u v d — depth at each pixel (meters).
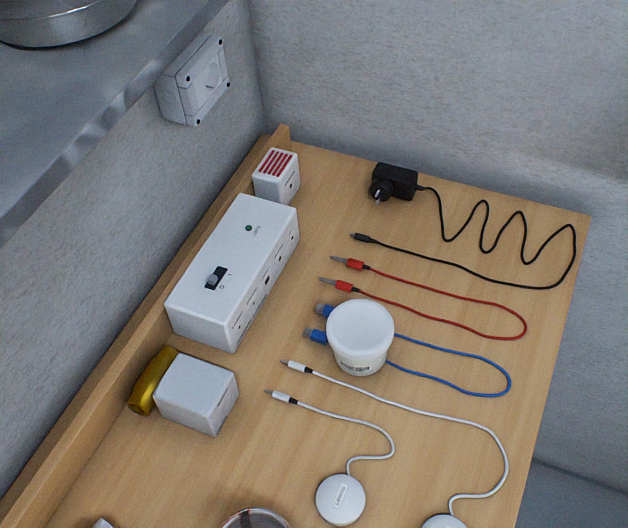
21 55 0.562
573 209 1.157
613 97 0.982
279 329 1.011
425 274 1.062
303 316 1.023
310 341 0.995
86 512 0.853
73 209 0.856
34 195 0.470
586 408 1.551
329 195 1.180
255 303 1.008
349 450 0.888
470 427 0.900
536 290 1.033
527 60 0.994
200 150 1.106
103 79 0.536
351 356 0.895
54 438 0.918
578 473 1.769
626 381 1.427
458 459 0.873
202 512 0.846
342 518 0.816
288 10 1.096
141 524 0.840
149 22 0.584
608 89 0.977
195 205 1.140
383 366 0.963
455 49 1.028
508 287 1.039
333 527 0.827
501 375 0.946
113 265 0.968
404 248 1.097
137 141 0.942
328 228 1.132
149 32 0.575
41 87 0.533
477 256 1.080
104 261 0.946
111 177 0.910
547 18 0.937
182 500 0.857
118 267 0.981
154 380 0.917
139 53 0.556
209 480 0.871
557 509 1.721
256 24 1.142
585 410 1.558
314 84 1.185
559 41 0.954
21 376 0.850
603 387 1.472
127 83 0.532
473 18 0.980
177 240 1.116
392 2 1.013
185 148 1.062
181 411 0.882
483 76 1.042
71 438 0.851
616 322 1.312
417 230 1.120
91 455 0.897
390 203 1.161
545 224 1.115
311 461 0.881
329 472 0.870
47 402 0.913
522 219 1.124
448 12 0.989
